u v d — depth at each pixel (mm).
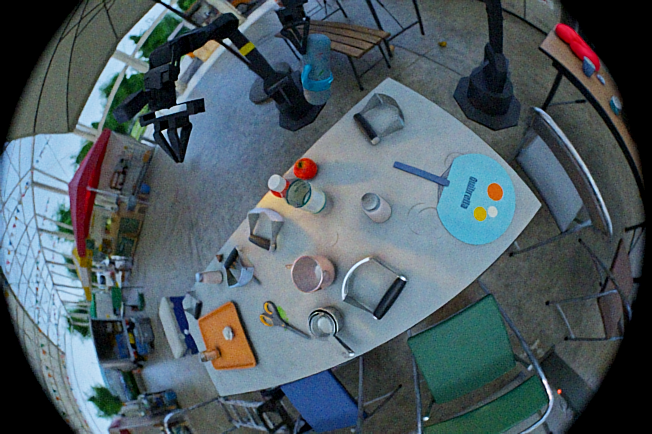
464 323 508
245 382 607
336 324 445
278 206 646
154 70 178
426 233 415
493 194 342
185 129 287
